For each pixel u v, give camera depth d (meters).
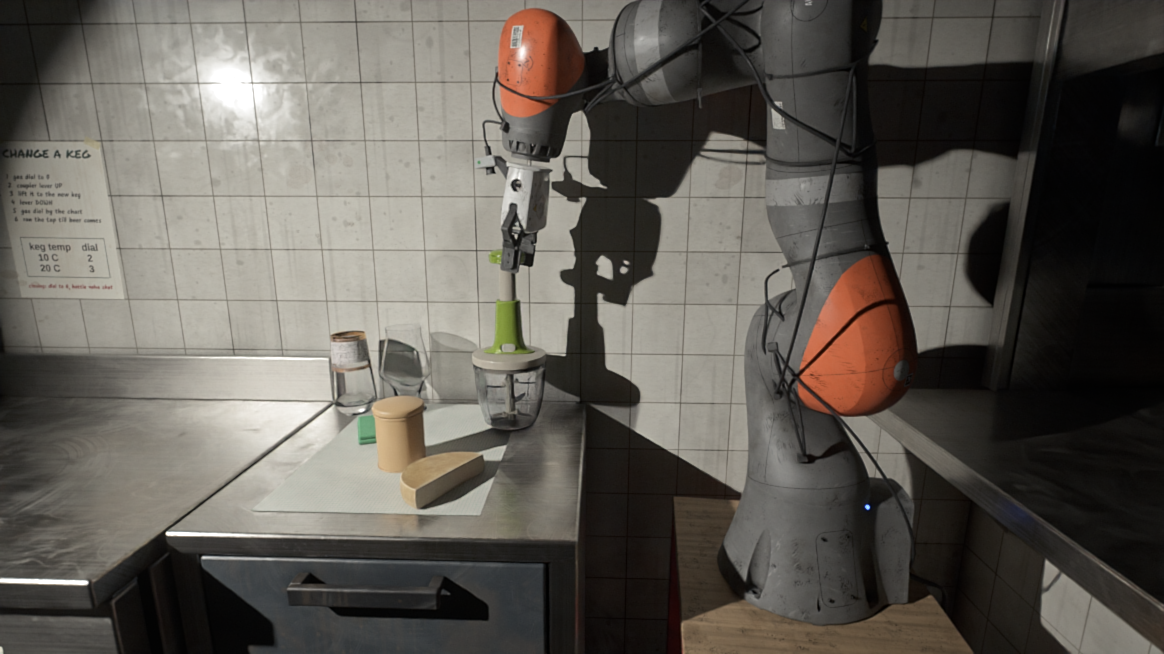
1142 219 1.066
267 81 1.065
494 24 1.030
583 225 1.102
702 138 1.060
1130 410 0.982
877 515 0.826
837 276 0.715
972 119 1.037
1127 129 1.033
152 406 1.143
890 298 0.713
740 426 1.180
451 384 1.182
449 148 1.079
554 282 1.128
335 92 1.065
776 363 0.786
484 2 1.023
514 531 0.710
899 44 1.014
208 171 1.104
